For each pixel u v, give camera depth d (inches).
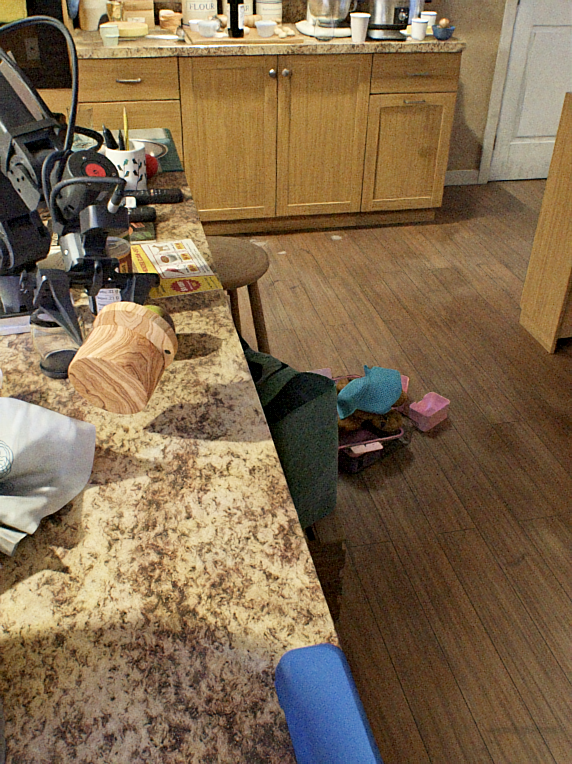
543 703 64.19
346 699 22.63
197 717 23.79
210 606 27.51
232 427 36.71
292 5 148.70
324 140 141.55
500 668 67.06
